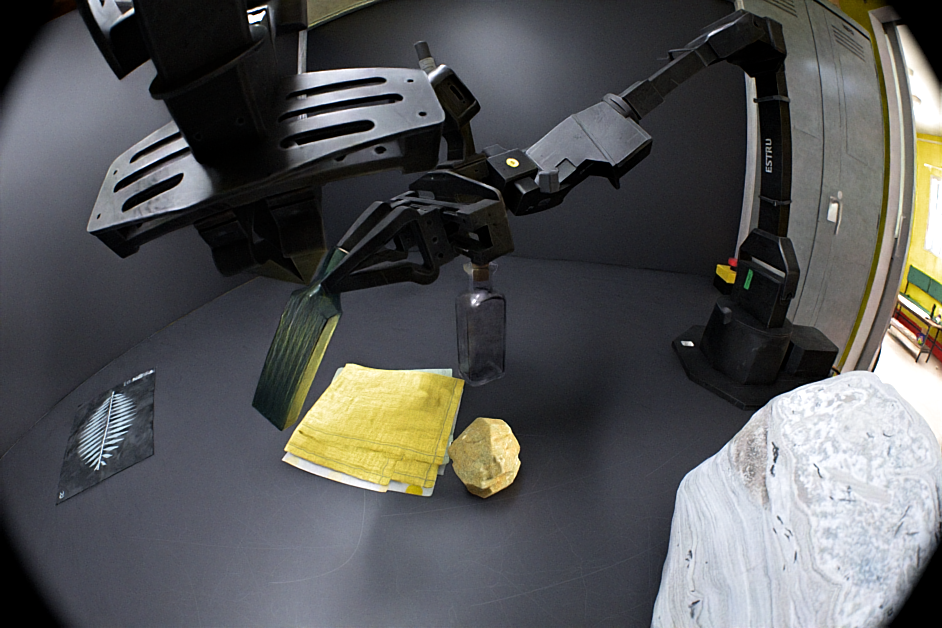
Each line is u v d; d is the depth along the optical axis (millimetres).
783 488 85
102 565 74
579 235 755
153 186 68
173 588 101
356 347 435
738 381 304
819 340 283
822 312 735
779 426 115
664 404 304
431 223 200
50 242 194
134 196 65
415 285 651
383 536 191
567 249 779
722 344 320
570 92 609
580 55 558
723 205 601
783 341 263
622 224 710
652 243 705
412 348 431
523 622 131
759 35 136
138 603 69
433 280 216
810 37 331
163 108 371
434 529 199
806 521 62
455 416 309
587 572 159
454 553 181
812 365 274
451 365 394
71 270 254
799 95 475
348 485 231
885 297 554
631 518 192
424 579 161
